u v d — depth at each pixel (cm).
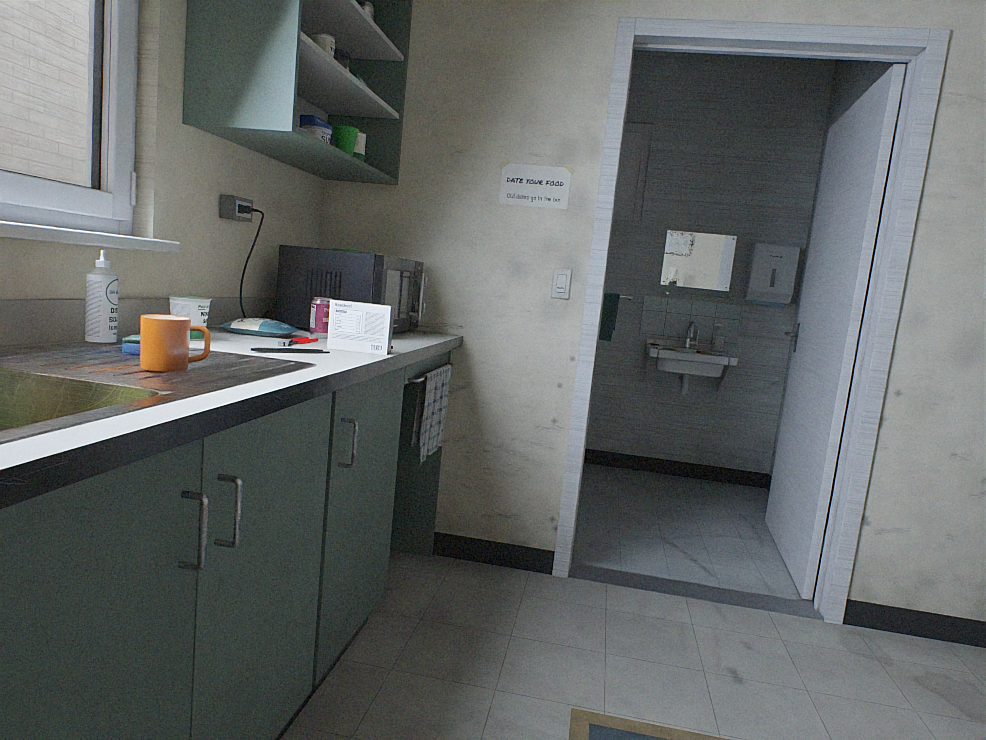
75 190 150.4
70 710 82.2
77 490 78.9
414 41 253.9
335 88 220.2
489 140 253.4
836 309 274.5
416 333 252.9
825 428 267.1
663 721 182.8
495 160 253.9
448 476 271.6
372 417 180.4
